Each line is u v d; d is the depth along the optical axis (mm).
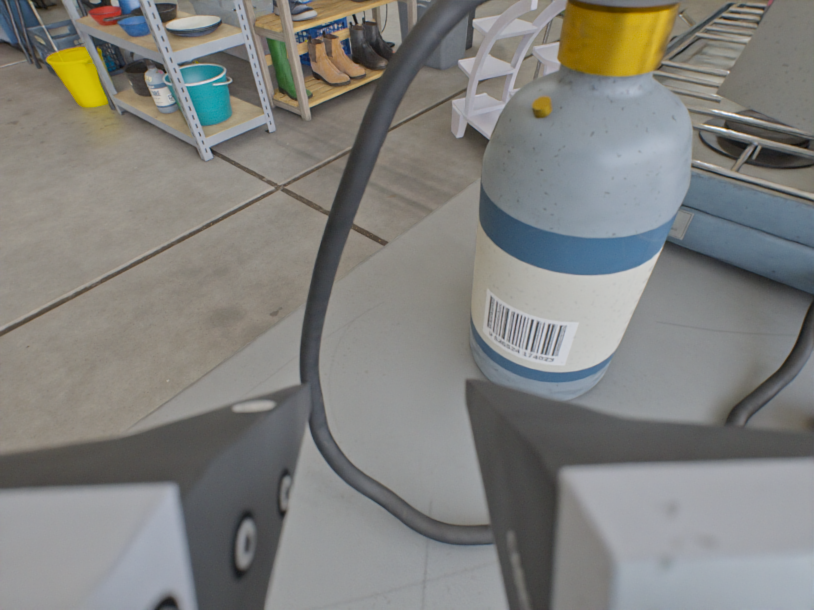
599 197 188
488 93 2556
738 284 374
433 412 300
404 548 243
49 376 1261
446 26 146
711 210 356
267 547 70
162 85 2177
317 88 2503
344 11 2287
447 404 304
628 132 180
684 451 51
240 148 2189
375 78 2615
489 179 220
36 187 1993
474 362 327
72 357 1306
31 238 1725
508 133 205
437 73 2805
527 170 198
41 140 2325
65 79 2495
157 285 1512
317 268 188
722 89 321
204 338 1339
